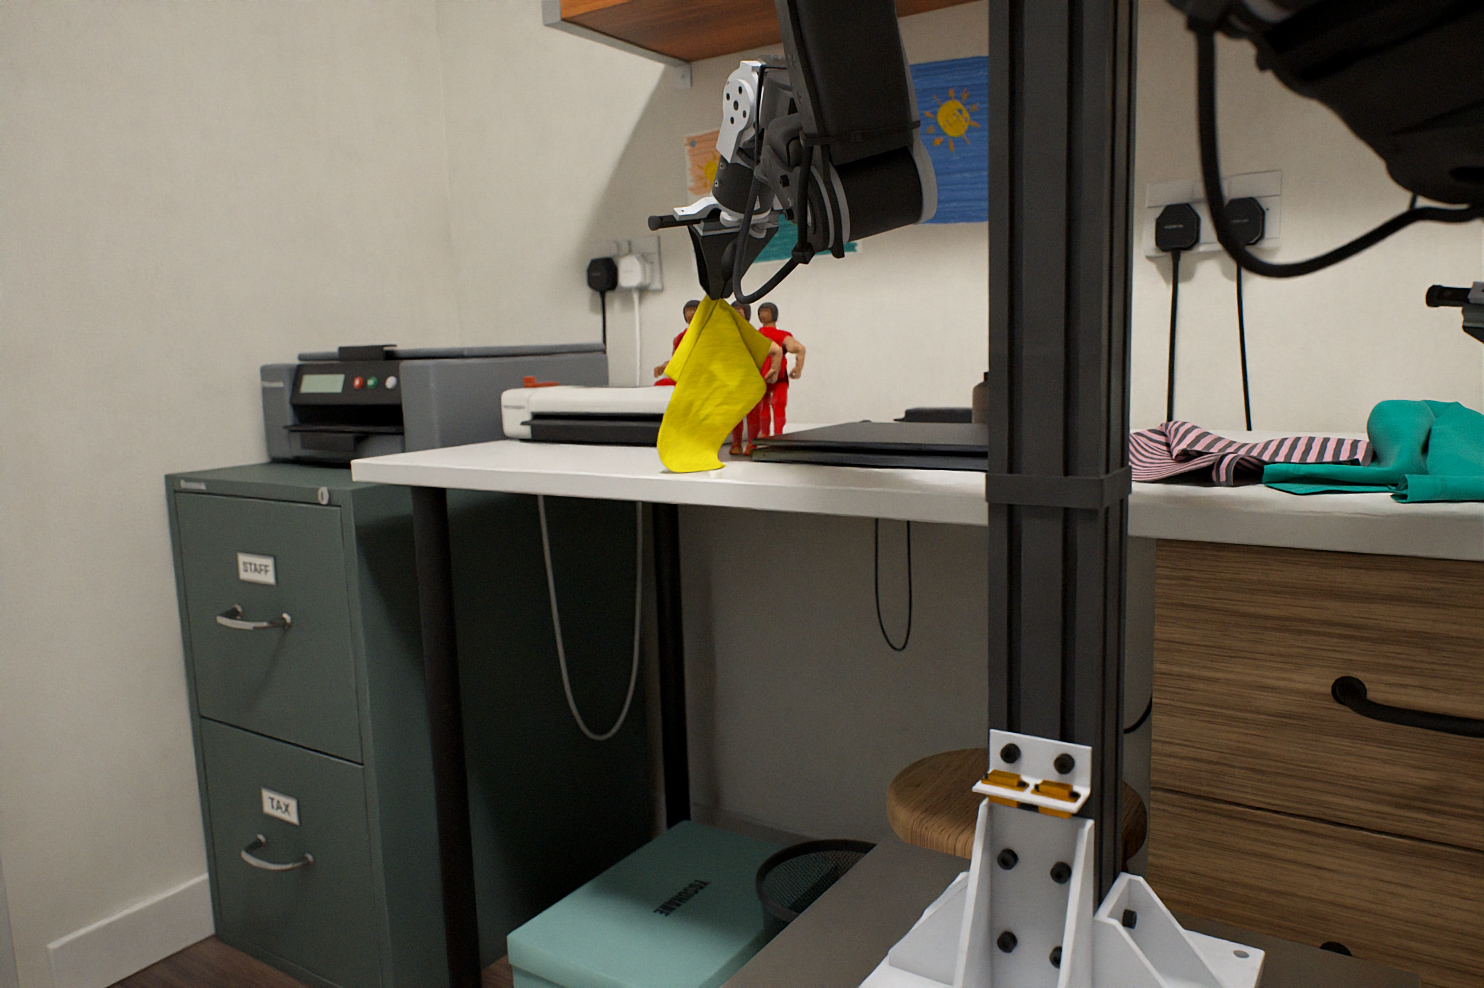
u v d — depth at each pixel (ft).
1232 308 4.096
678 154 5.410
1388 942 2.329
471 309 6.386
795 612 5.400
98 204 4.719
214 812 5.108
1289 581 2.339
